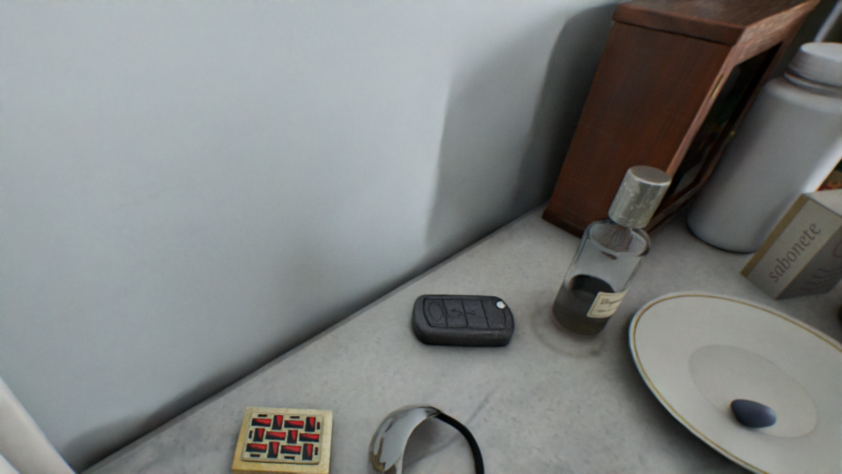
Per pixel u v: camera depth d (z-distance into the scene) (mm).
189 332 285
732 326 341
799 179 366
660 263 412
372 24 250
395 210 355
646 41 332
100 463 268
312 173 280
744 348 332
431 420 291
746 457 259
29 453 136
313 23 227
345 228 328
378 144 303
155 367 282
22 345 220
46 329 223
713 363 322
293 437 267
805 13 361
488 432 286
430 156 347
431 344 335
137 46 184
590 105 381
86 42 172
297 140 259
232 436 281
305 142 264
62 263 211
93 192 203
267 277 303
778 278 372
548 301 374
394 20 258
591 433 286
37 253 202
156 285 250
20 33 159
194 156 224
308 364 323
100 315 238
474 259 413
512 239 436
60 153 186
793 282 365
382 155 312
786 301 377
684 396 293
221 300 288
